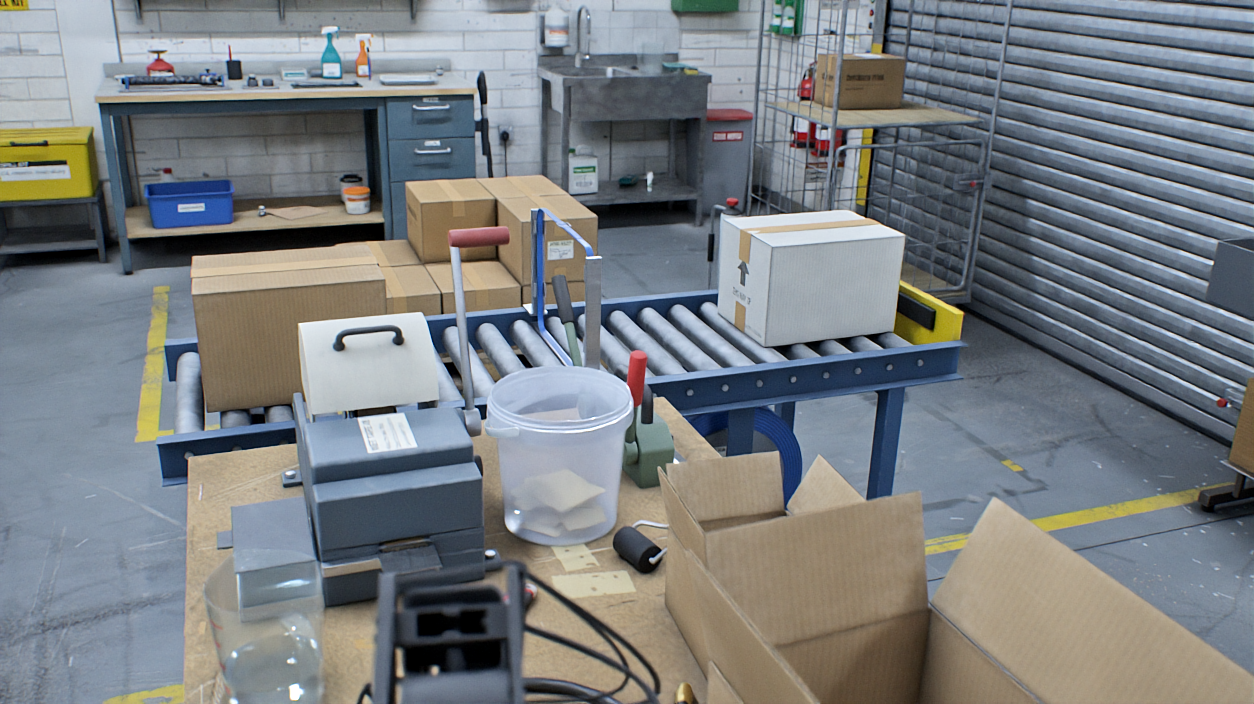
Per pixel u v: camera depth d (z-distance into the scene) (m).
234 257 2.003
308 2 5.824
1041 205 4.627
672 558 1.302
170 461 1.783
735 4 6.510
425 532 1.336
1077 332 4.507
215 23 5.700
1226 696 0.755
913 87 5.384
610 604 1.349
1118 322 4.281
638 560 1.400
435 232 4.309
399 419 1.425
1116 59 4.159
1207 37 3.764
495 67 6.296
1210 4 3.750
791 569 0.934
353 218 5.704
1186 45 3.850
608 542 1.485
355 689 1.187
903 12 5.413
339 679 1.202
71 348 4.438
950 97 4.880
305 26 5.859
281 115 5.975
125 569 2.951
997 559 0.948
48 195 5.345
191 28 5.669
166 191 5.611
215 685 1.187
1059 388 4.329
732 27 6.725
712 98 6.844
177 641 2.664
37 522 3.166
